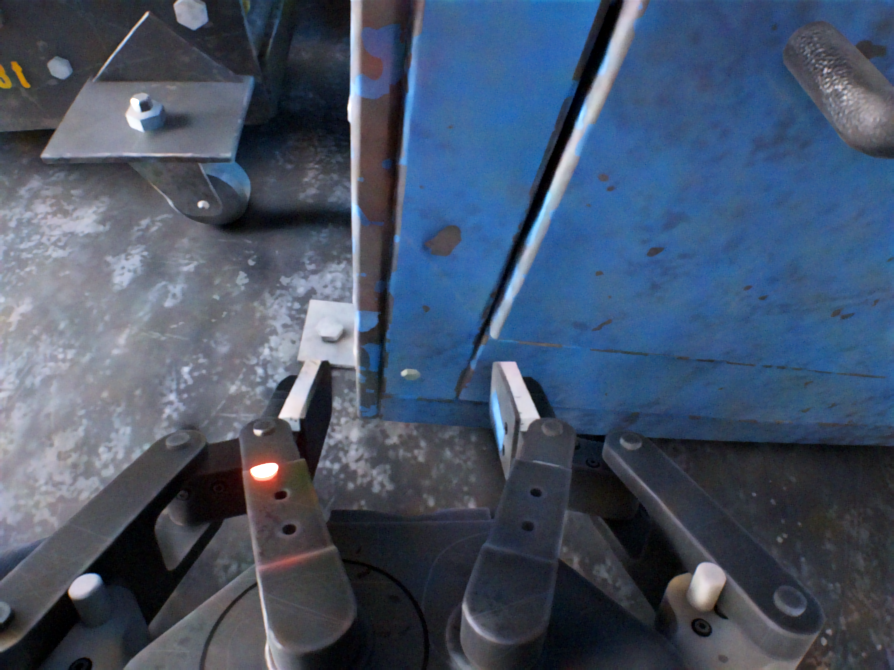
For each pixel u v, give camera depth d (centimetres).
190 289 32.6
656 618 8.4
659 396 24.3
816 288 15.6
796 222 13.0
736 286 15.6
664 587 9.1
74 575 6.7
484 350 20.3
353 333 32.4
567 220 13.2
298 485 8.5
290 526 7.6
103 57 29.7
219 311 32.1
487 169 12.2
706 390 23.7
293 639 5.5
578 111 10.9
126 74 29.9
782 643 6.6
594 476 11.1
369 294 16.9
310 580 6.4
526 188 12.8
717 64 9.2
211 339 30.9
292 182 39.8
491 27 9.1
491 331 18.7
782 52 8.8
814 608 6.8
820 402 25.2
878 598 28.7
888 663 26.3
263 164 40.4
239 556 24.4
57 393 27.0
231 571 24.0
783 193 12.1
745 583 7.4
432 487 28.3
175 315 31.3
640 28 8.7
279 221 37.3
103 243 33.4
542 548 7.4
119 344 29.5
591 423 27.5
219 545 24.5
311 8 57.4
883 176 11.3
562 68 9.8
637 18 8.5
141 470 9.2
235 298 32.9
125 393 27.9
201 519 10.4
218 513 10.5
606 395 24.1
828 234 13.3
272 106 35.9
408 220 13.8
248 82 32.2
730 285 15.6
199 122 29.1
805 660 25.9
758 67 9.2
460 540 8.3
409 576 7.5
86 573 6.9
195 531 10.3
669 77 9.5
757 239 13.6
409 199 13.1
